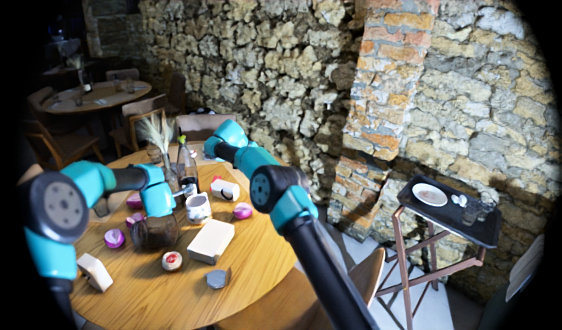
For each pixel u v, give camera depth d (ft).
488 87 3.494
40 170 3.569
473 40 3.417
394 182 5.302
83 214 1.070
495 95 3.421
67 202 0.992
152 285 2.358
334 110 5.850
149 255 2.674
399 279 5.216
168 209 2.109
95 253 2.590
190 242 2.899
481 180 3.939
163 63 11.823
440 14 3.604
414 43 3.745
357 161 5.344
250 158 1.923
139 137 7.136
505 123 3.484
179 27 9.545
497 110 3.475
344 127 5.262
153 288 2.330
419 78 4.231
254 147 2.012
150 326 1.996
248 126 8.568
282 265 2.715
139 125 6.892
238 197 3.694
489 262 4.225
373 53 4.292
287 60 6.076
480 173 3.938
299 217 1.521
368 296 2.143
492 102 3.493
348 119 5.143
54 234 0.858
